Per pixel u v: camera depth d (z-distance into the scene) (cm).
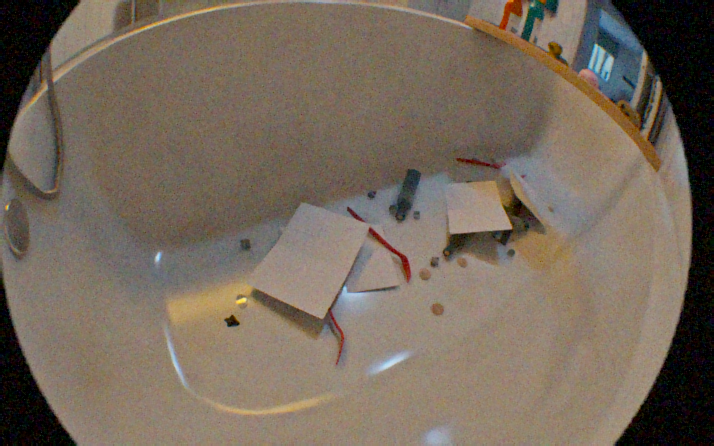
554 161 89.0
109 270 34.7
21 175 12.6
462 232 59.9
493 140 95.7
